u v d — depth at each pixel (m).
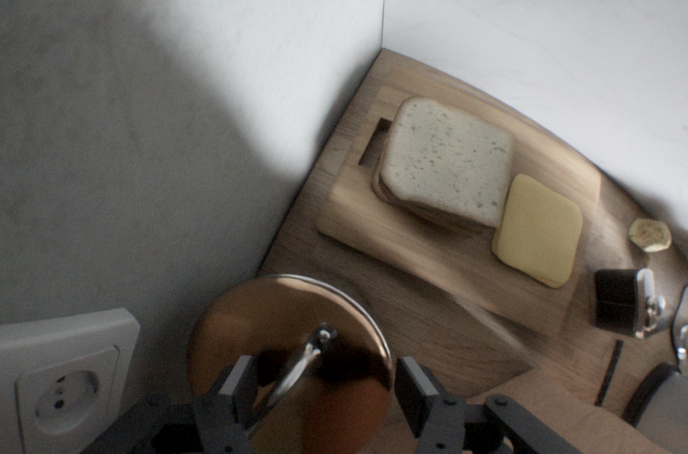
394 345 0.253
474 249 0.238
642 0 0.063
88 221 0.074
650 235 0.207
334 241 0.269
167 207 0.114
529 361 0.235
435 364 0.246
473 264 0.236
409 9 0.211
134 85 0.068
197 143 0.113
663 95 0.105
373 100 0.281
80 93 0.052
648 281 0.148
